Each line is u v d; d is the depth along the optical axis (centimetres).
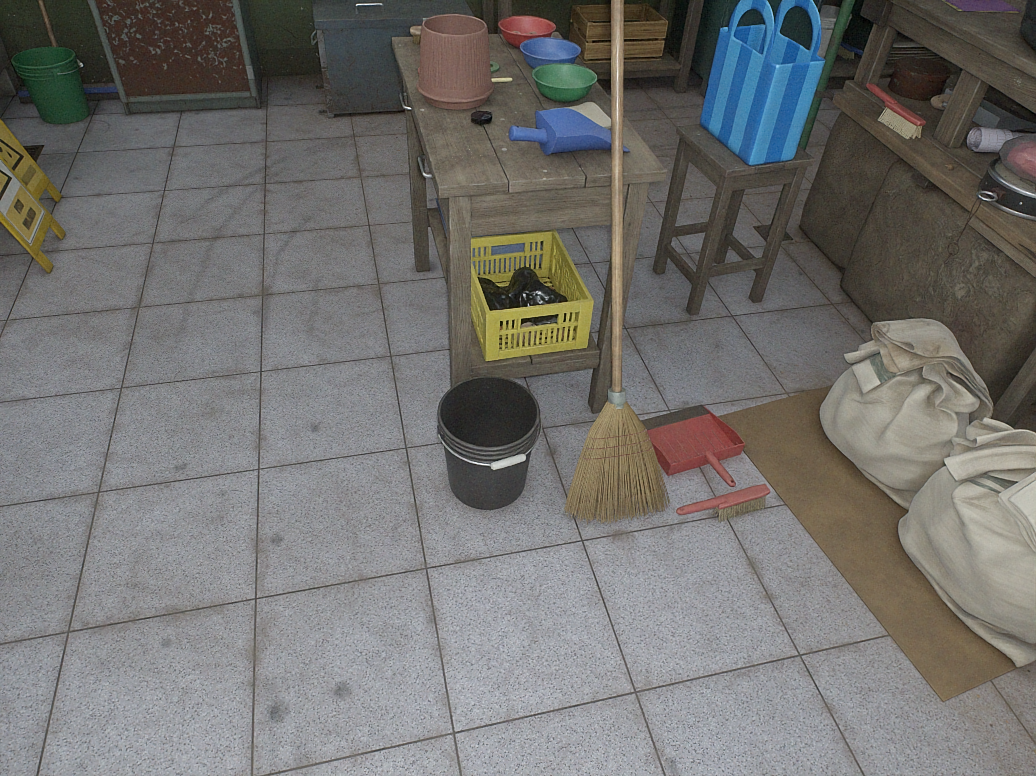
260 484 195.7
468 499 191.1
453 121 178.8
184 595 171.2
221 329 240.9
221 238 279.5
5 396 214.4
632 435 183.5
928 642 171.2
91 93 359.8
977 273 211.4
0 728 148.0
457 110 183.5
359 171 322.7
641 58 396.0
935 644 170.9
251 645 163.2
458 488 190.6
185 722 150.6
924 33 228.4
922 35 229.2
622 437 182.8
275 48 385.5
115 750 146.1
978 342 213.8
